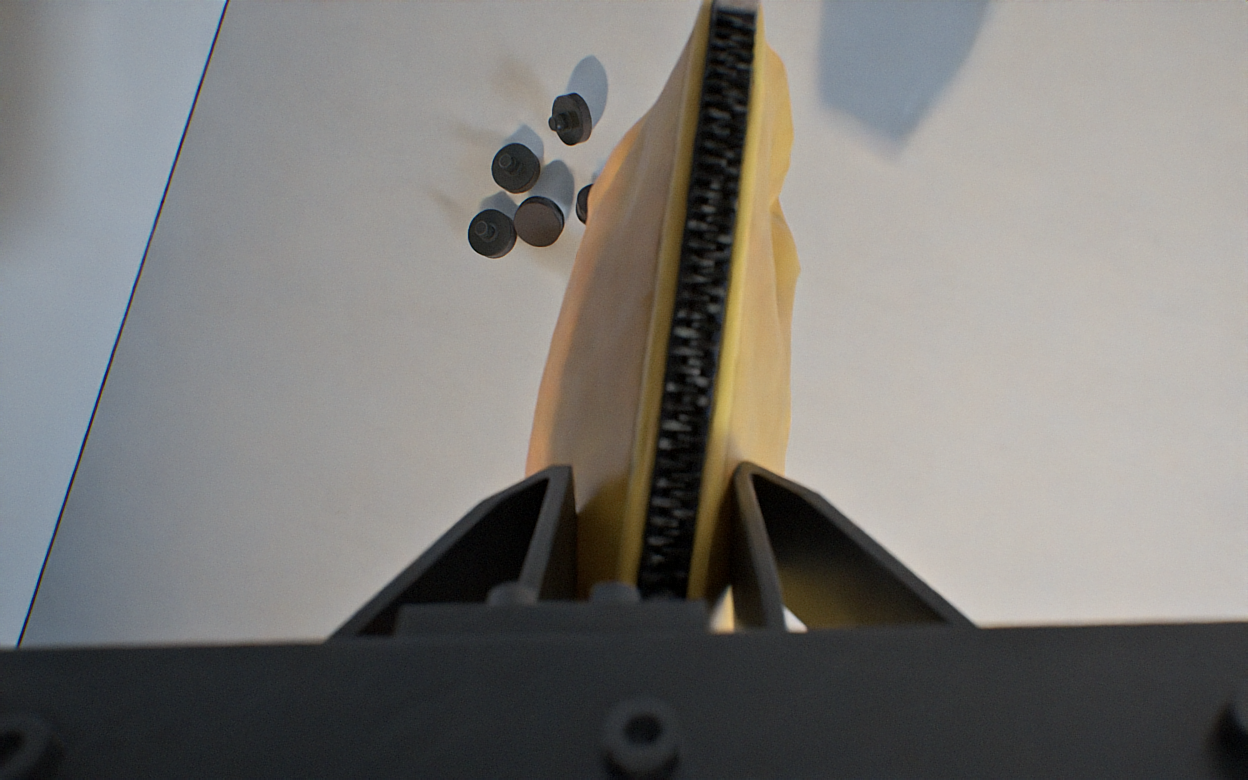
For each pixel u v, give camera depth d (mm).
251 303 516
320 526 488
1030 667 58
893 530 396
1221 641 60
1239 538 356
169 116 531
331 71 514
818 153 422
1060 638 60
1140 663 58
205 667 59
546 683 58
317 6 522
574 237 457
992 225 395
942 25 410
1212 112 373
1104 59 387
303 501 493
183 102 537
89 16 472
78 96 479
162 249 541
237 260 522
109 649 60
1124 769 53
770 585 92
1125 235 379
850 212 415
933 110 408
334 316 498
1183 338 368
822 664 59
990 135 399
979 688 57
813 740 54
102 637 528
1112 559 369
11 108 451
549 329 457
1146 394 371
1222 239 367
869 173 414
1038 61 396
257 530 501
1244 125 369
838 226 416
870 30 420
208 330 524
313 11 522
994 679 58
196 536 513
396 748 54
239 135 531
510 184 463
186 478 519
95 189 504
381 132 500
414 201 489
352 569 480
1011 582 380
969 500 388
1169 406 368
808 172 423
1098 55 388
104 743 55
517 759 54
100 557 534
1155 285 373
